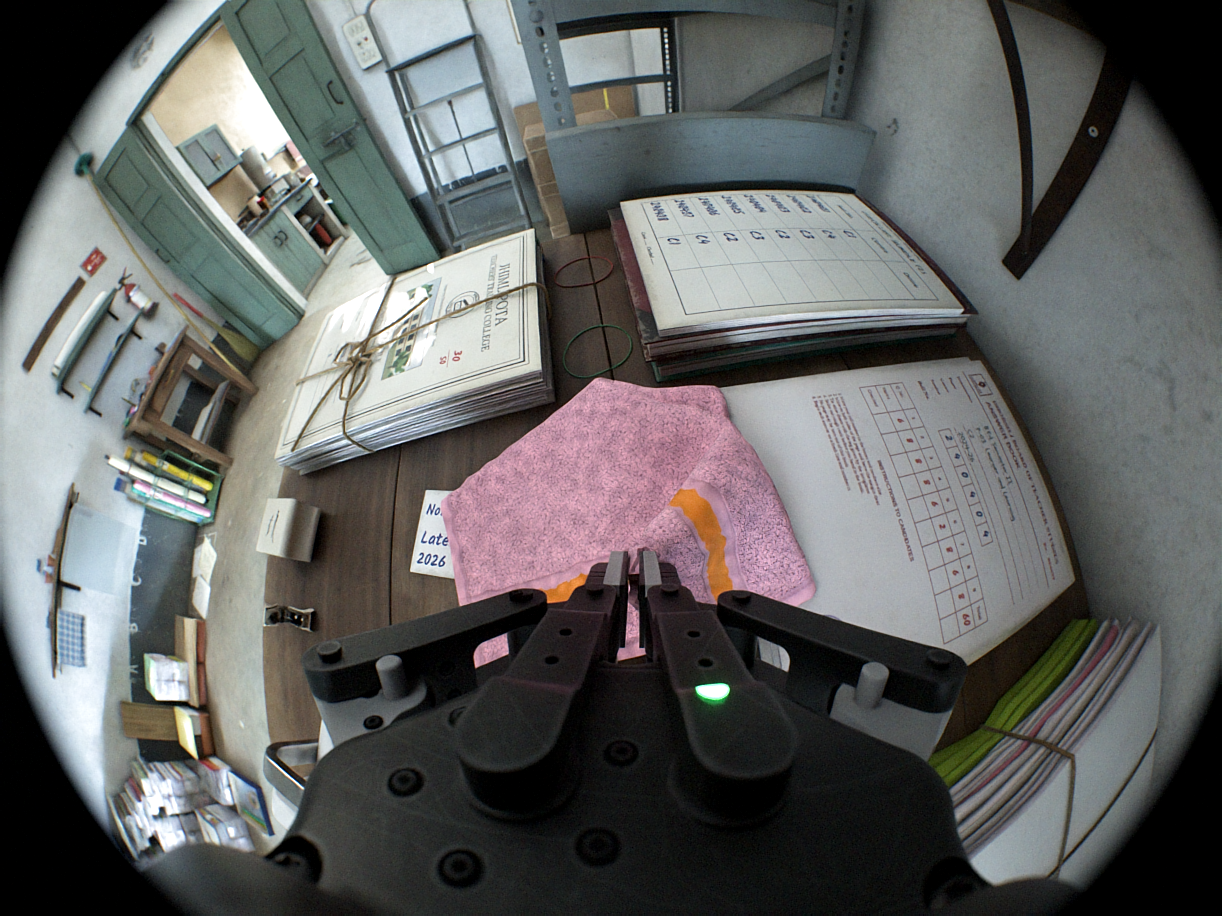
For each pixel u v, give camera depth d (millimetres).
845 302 208
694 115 253
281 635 199
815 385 212
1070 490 155
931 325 223
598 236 359
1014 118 88
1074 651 91
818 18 158
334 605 209
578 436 217
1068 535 144
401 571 216
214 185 1091
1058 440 166
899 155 245
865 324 224
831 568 163
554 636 54
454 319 265
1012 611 124
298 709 169
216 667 835
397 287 311
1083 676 67
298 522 214
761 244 244
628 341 278
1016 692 107
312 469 264
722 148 280
